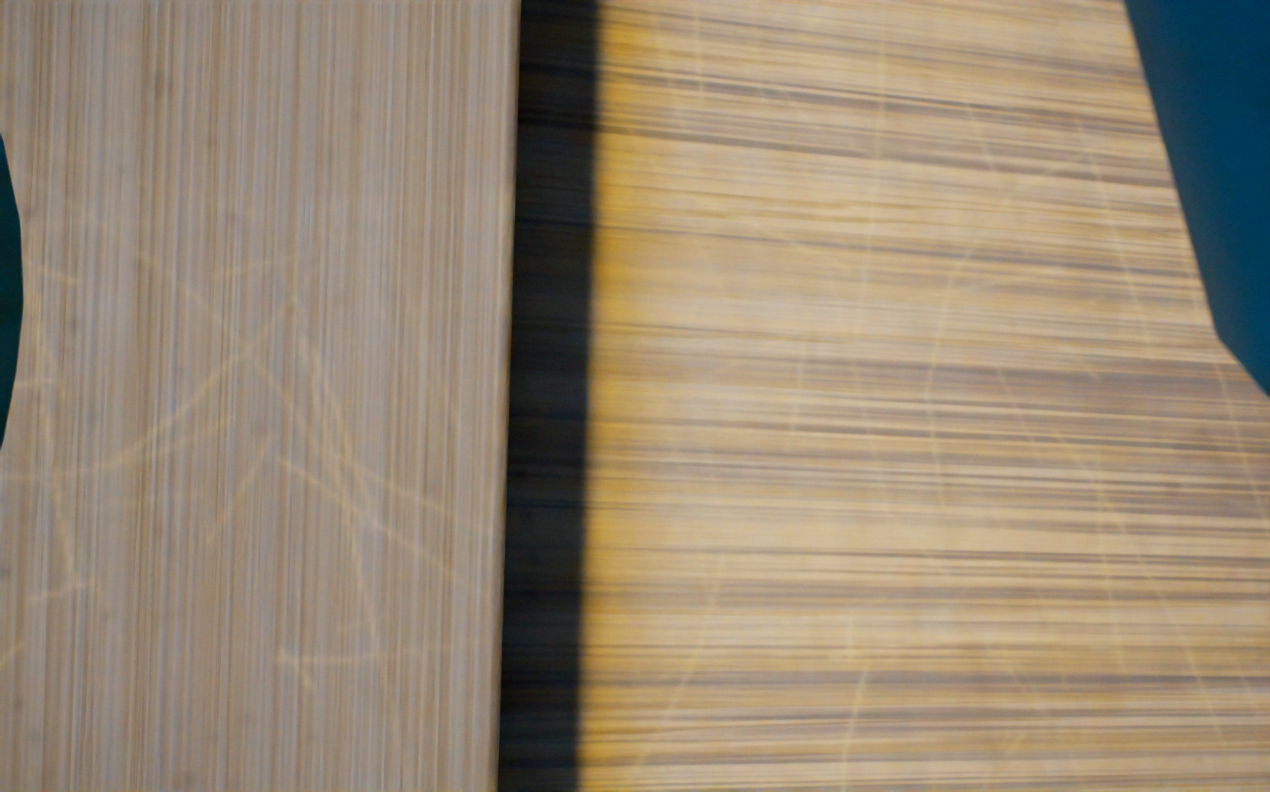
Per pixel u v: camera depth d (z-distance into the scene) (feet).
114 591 0.666
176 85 0.677
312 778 0.687
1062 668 0.862
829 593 0.825
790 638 0.819
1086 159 0.873
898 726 0.835
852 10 0.836
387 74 0.702
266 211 0.687
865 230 0.836
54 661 0.659
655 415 0.801
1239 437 0.897
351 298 0.696
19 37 0.660
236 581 0.680
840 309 0.831
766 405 0.818
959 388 0.849
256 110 0.686
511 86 0.718
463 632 0.706
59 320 0.662
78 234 0.665
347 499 0.694
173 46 0.677
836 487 0.828
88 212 0.666
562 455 0.788
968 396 0.850
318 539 0.690
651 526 0.800
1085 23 0.875
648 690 0.797
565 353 0.789
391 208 0.701
